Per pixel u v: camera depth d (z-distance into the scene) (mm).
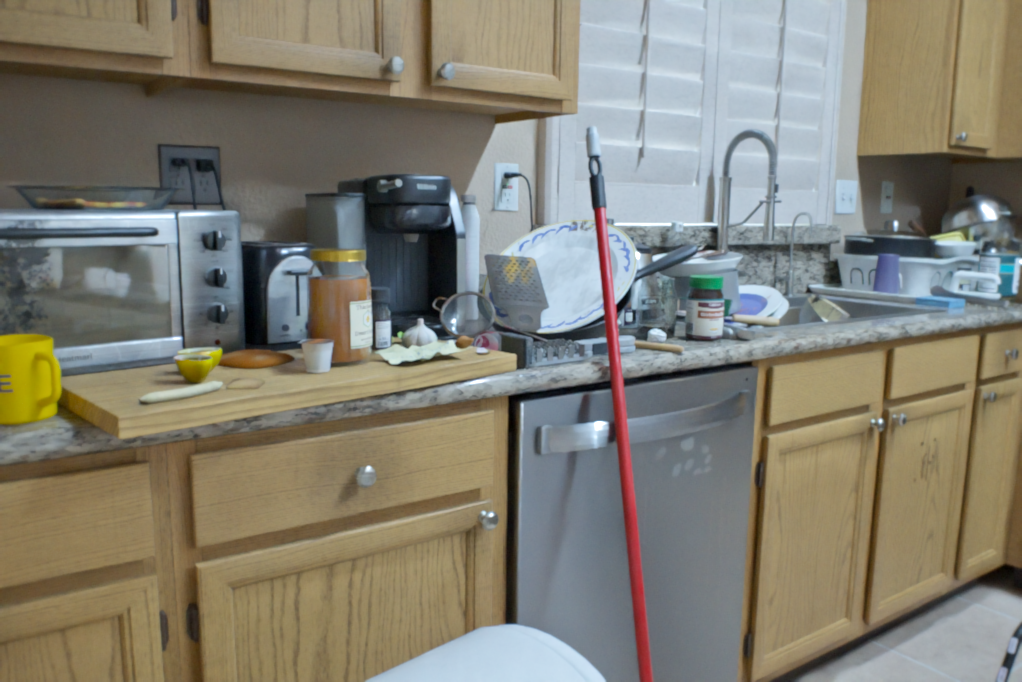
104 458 1019
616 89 2150
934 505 2229
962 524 2347
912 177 3057
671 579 1628
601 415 1456
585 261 1737
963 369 2195
